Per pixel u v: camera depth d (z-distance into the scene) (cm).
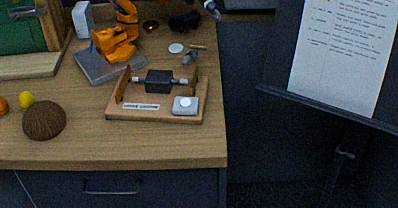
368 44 77.6
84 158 80.9
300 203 170.4
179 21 109.5
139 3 118.5
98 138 85.0
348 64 81.2
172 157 79.7
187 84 91.3
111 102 90.8
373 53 77.6
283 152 167.1
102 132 86.3
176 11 120.3
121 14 100.8
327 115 152.0
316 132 158.6
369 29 76.6
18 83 102.3
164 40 111.9
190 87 87.5
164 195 91.9
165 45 110.0
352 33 78.8
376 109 80.6
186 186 89.3
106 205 95.6
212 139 82.6
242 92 144.7
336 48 81.6
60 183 90.0
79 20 111.8
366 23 76.6
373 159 156.7
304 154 168.0
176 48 107.1
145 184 89.1
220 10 123.4
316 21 82.2
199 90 91.8
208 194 91.4
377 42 76.5
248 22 124.8
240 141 162.5
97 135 85.7
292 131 158.3
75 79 101.4
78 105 93.6
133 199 93.4
